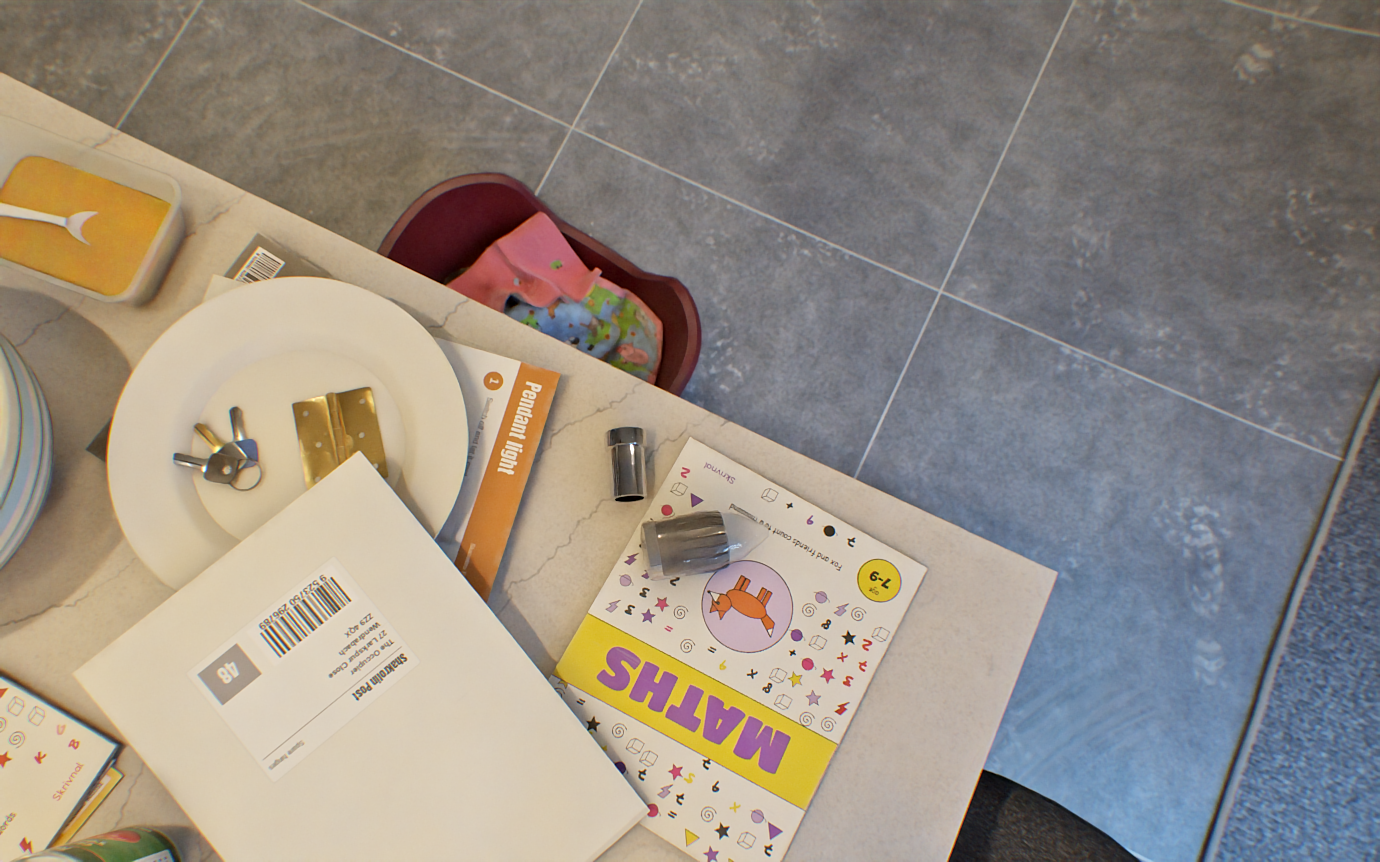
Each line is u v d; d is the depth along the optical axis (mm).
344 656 654
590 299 1649
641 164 1820
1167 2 1895
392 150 1824
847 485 734
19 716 683
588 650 698
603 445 741
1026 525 1664
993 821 870
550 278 1686
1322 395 1717
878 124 1839
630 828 678
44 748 678
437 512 686
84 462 737
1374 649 1614
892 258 1777
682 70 1865
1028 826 858
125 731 650
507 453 720
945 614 712
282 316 723
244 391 723
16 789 672
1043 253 1779
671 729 686
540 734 660
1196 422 1706
